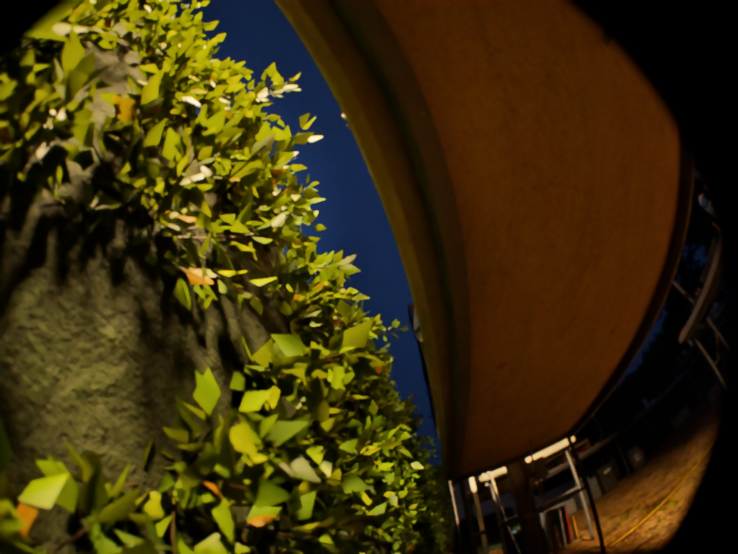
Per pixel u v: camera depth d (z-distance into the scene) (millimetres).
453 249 202
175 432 168
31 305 103
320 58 126
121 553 62
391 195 205
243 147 464
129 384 175
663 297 190
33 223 105
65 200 135
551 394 451
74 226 147
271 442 180
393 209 216
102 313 167
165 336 233
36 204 105
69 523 74
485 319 295
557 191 169
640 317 270
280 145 412
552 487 2177
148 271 231
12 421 70
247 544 205
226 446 136
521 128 137
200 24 239
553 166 152
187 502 154
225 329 336
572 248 209
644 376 2004
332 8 87
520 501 745
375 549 541
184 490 146
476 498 976
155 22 145
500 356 346
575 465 2070
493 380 390
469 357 298
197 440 224
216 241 365
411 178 190
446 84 127
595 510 393
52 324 119
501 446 670
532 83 100
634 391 2085
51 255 123
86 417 127
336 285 569
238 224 277
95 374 147
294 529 182
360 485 279
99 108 160
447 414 467
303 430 190
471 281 258
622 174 118
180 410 177
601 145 110
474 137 155
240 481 161
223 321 337
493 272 248
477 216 207
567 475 2131
